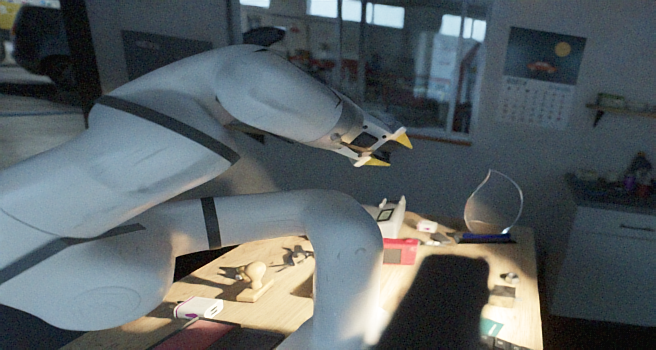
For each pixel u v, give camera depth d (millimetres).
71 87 6494
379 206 1008
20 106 4933
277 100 316
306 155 2155
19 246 255
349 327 457
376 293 476
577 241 1781
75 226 271
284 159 2163
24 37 6166
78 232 275
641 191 1857
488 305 98
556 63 1982
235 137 2116
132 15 1893
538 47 1954
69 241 269
